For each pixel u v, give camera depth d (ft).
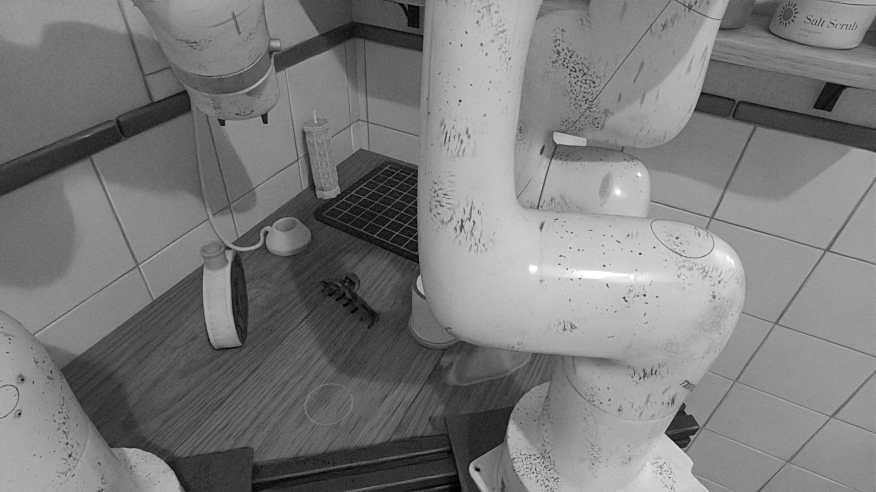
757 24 1.809
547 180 1.237
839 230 2.226
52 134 1.585
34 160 1.526
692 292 0.791
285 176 2.660
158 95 1.841
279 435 1.672
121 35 1.680
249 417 1.718
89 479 0.877
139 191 1.903
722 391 3.004
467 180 0.704
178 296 2.146
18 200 1.533
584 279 0.790
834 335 2.495
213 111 1.374
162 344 1.943
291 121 2.563
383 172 2.999
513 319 0.804
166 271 2.143
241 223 2.469
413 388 1.840
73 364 1.851
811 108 2.040
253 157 2.398
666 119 1.035
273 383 1.829
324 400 1.784
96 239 1.806
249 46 1.161
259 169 2.462
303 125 2.560
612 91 1.014
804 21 1.599
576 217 0.862
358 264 2.360
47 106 1.546
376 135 3.136
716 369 2.936
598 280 0.790
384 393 1.818
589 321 0.800
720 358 2.881
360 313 2.118
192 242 2.223
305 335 2.011
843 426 2.756
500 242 0.769
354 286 2.076
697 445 3.345
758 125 2.145
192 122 2.020
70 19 1.526
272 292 2.191
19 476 0.739
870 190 2.080
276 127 2.476
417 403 1.792
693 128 2.266
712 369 2.949
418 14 2.579
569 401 1.043
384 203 2.745
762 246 2.417
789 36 1.649
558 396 1.086
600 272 0.792
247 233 2.503
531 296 0.791
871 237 2.175
